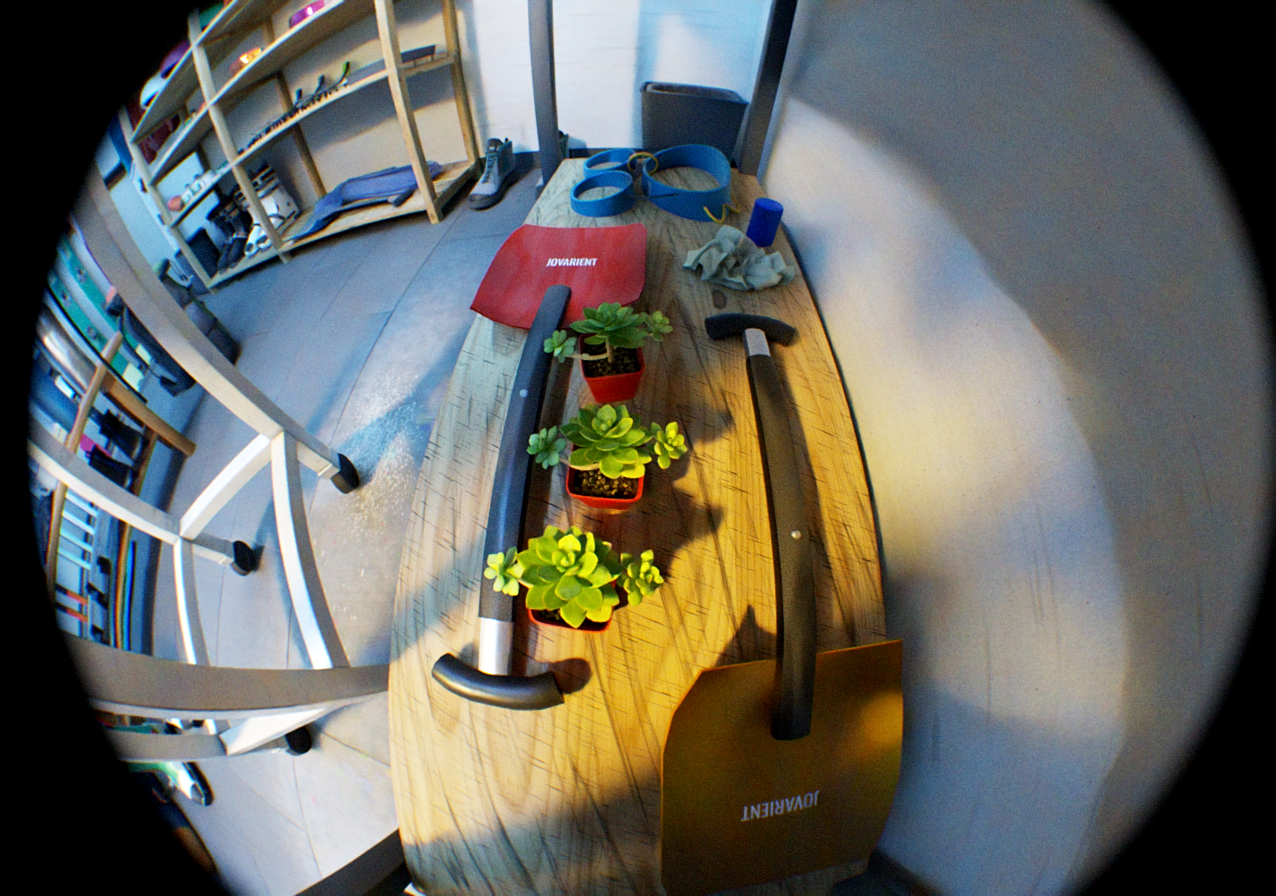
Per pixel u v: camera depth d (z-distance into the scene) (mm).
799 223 589
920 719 219
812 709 236
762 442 326
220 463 452
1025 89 80
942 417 277
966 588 219
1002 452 201
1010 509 187
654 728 231
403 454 527
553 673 240
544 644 258
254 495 441
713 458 350
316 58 360
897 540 331
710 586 292
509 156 914
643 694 245
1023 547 167
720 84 799
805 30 373
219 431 489
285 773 191
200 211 569
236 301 749
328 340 643
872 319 393
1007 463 195
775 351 425
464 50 600
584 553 222
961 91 148
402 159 924
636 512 320
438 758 191
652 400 377
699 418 371
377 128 763
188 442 423
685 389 387
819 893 123
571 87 806
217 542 289
